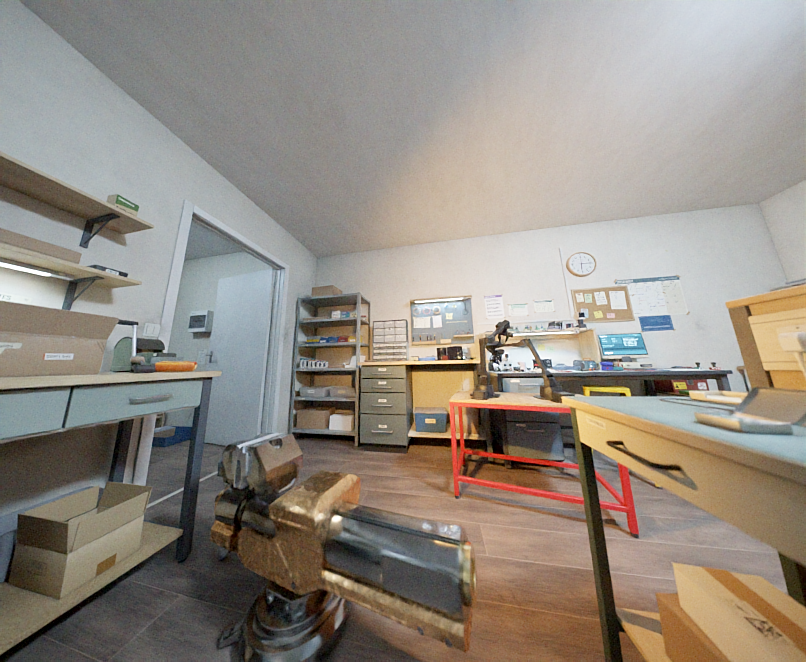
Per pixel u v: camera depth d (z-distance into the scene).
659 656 0.464
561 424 2.183
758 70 1.139
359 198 2.048
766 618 0.360
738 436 0.303
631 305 2.229
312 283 3.003
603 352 2.074
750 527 0.274
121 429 1.080
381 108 1.320
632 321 2.214
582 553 0.908
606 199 2.107
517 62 1.119
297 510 0.642
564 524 1.075
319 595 0.678
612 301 2.275
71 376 0.629
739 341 0.617
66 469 0.944
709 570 0.451
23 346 0.612
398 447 1.995
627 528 1.034
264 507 0.777
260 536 0.719
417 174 1.797
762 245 2.094
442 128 1.442
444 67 1.136
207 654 0.600
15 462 0.824
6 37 0.834
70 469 0.955
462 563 0.503
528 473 1.580
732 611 0.374
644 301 2.221
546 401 1.274
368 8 0.935
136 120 1.238
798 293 0.505
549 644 0.613
